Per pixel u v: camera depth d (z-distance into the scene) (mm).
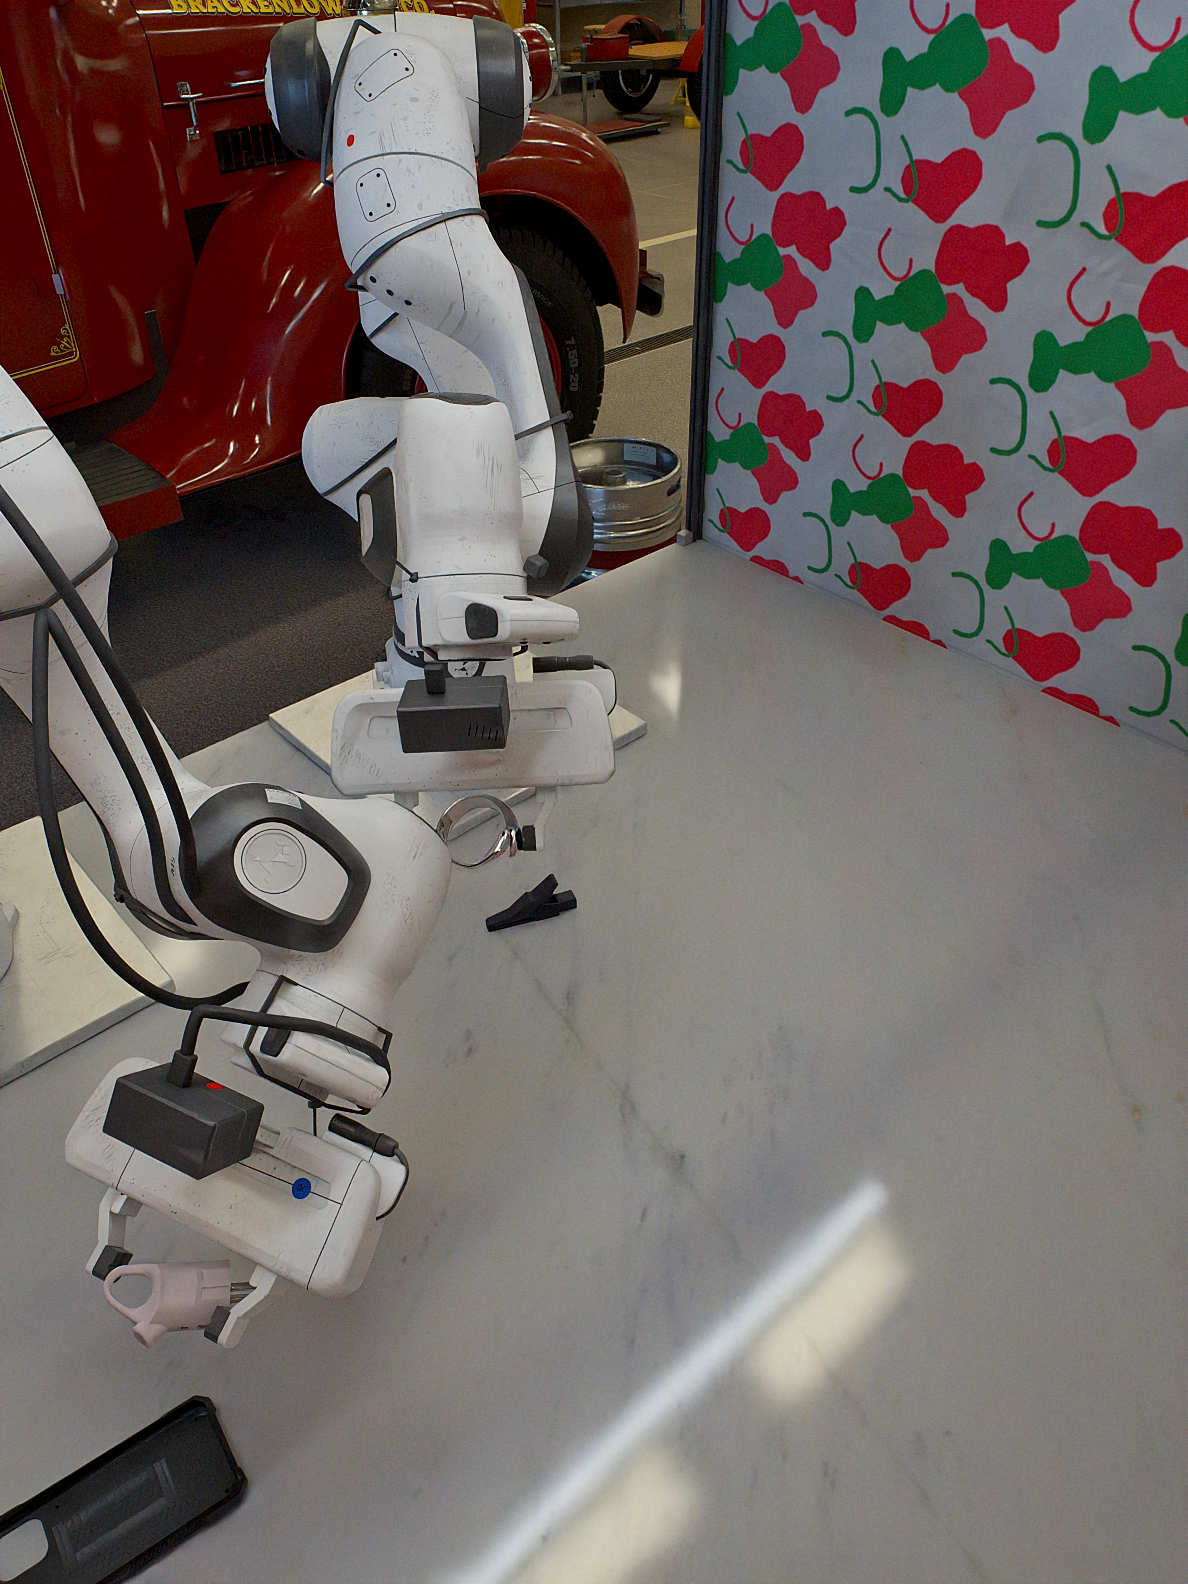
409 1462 747
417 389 3198
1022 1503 723
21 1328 821
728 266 1534
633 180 8205
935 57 1211
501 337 883
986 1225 874
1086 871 1186
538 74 3412
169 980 1061
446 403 767
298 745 1367
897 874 1186
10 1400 781
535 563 791
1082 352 1228
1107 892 1161
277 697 2978
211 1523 720
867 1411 769
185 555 3626
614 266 3436
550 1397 779
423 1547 709
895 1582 690
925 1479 735
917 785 1302
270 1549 709
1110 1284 836
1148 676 1331
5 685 674
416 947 726
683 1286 840
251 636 3225
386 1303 833
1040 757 1341
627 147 9267
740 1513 721
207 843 644
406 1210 891
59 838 587
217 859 642
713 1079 986
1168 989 1058
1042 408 1289
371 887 705
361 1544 710
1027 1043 1011
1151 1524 712
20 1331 819
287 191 2894
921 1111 957
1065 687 1421
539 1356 801
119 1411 775
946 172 1255
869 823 1251
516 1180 911
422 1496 731
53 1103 974
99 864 1215
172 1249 868
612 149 9204
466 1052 1012
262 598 3398
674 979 1076
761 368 1566
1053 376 1263
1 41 2395
